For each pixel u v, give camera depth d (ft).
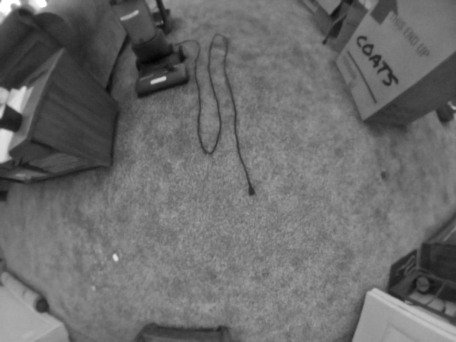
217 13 3.243
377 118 2.375
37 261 2.058
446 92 0.992
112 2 0.970
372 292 1.845
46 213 2.300
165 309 2.035
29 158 1.138
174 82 2.584
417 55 0.913
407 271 1.940
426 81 1.015
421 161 2.420
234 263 2.200
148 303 2.047
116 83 2.806
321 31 3.100
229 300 2.089
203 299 2.093
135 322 1.967
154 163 2.458
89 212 2.317
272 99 2.636
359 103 2.512
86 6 1.038
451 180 2.289
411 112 1.932
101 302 1.996
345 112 2.604
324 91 2.682
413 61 1.026
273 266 2.165
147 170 2.441
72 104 1.404
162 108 2.636
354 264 2.109
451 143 2.533
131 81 2.786
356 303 1.952
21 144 0.794
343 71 2.683
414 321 0.726
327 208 2.296
